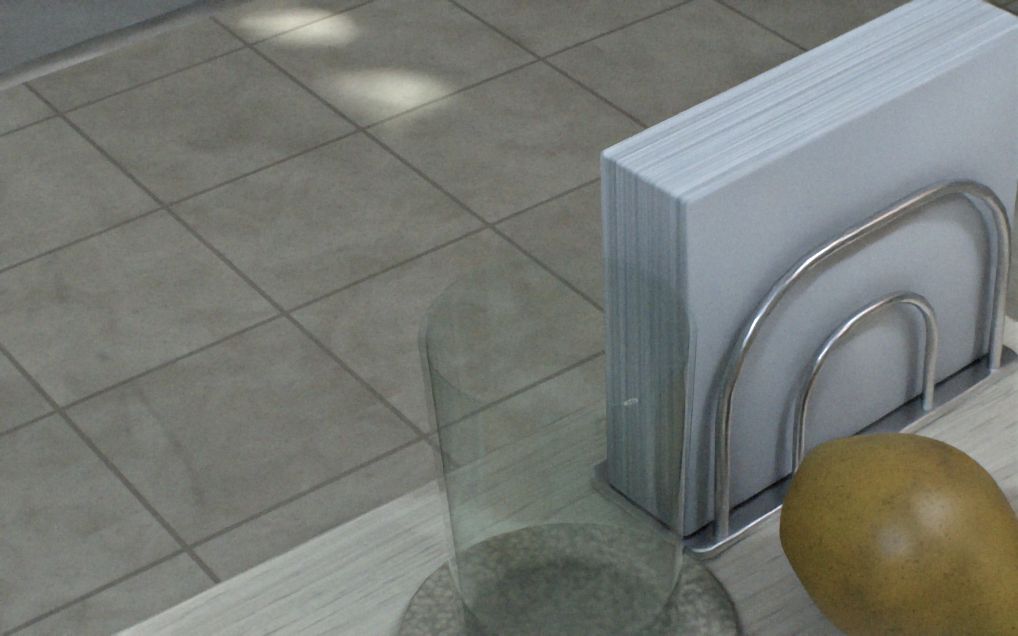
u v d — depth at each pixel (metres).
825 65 0.684
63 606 1.777
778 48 2.442
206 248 2.174
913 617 0.629
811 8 2.511
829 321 0.699
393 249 2.160
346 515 1.851
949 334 0.748
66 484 1.897
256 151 2.313
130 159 2.310
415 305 2.085
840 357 0.711
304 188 2.253
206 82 2.431
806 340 0.695
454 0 2.558
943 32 0.698
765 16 2.500
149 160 2.307
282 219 2.210
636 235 0.652
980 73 0.692
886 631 0.635
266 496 1.875
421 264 2.138
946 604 0.627
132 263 2.158
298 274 2.133
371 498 1.867
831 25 2.478
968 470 0.641
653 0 2.540
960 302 0.743
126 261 2.161
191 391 1.993
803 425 0.702
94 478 1.902
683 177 0.637
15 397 1.996
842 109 0.663
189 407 1.975
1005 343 0.781
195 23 2.538
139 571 1.806
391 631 0.678
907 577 0.624
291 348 2.039
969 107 0.697
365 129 2.340
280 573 0.701
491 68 2.431
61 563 1.818
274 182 2.264
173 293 2.116
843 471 0.641
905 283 0.717
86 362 2.034
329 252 2.160
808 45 2.445
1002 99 0.707
